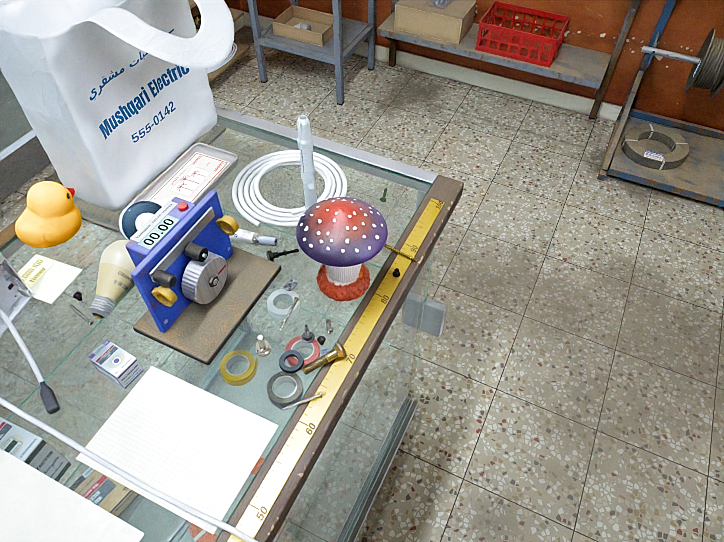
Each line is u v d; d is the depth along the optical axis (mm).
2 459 591
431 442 1556
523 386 1669
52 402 621
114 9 642
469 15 2356
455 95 2643
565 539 1398
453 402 1634
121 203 819
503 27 2210
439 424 1591
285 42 2503
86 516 555
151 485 575
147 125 825
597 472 1505
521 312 1842
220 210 695
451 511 1439
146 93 809
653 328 1804
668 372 1701
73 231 785
